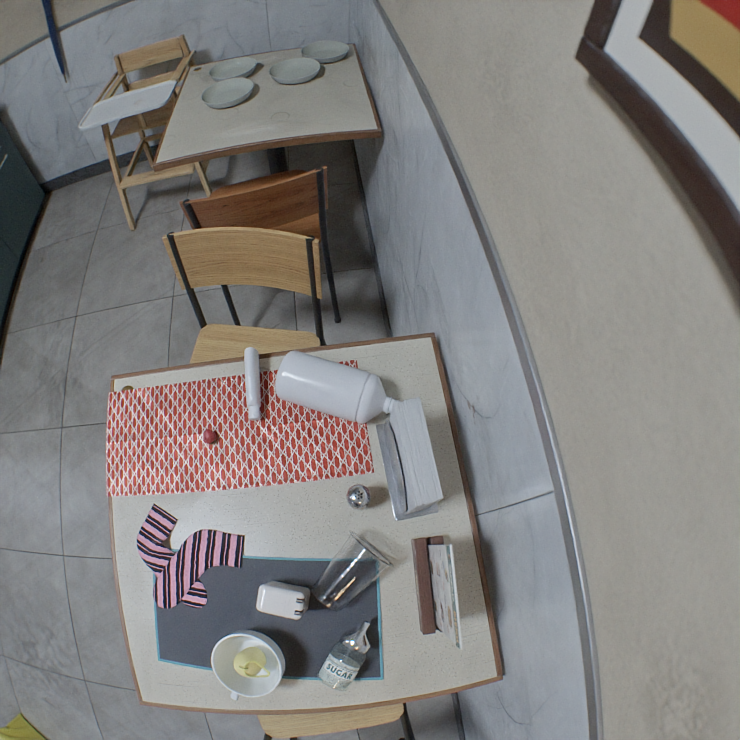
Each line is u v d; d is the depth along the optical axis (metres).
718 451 0.210
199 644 0.615
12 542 1.237
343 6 1.546
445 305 0.837
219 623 0.637
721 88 0.135
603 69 0.219
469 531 0.740
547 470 0.475
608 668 0.320
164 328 1.693
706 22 0.120
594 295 0.342
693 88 0.156
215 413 0.800
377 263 1.752
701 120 0.160
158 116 1.488
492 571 0.710
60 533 1.299
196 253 0.972
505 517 0.628
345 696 0.601
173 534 0.700
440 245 0.808
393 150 1.108
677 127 0.179
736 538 0.186
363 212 1.986
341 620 0.660
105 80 1.537
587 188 0.319
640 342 0.287
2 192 1.469
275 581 0.668
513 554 0.601
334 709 0.588
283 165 1.602
